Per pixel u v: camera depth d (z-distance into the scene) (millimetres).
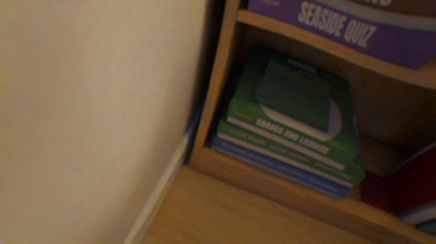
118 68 201
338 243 469
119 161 278
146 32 224
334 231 491
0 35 100
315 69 566
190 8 318
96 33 159
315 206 502
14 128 126
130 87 235
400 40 251
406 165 439
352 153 383
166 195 614
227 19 385
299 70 563
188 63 405
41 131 146
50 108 146
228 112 507
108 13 162
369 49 280
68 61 145
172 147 535
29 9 108
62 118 160
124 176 313
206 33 459
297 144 450
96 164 228
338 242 471
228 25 390
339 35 298
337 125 434
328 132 424
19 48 112
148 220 513
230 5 368
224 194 603
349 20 277
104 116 209
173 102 402
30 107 131
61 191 190
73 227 233
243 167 562
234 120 514
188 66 412
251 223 544
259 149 522
